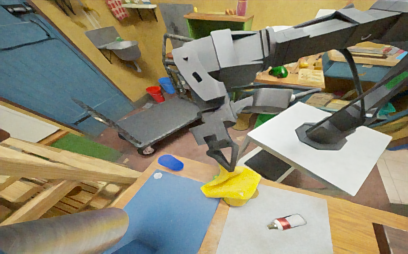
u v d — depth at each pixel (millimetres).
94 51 1143
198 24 1137
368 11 119
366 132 469
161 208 270
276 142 440
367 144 434
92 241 84
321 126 380
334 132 365
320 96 1225
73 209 344
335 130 370
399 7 106
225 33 110
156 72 1841
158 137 1097
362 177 360
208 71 123
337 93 1281
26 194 206
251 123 1598
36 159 242
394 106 1314
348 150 418
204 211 266
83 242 79
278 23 1004
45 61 932
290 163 418
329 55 927
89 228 85
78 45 1039
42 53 906
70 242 73
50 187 222
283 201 288
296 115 529
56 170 209
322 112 541
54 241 67
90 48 1111
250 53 122
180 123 1205
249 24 1005
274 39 111
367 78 942
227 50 114
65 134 818
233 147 151
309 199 290
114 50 1143
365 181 1130
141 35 1412
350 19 113
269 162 912
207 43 113
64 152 699
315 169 376
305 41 114
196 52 112
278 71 731
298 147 426
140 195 286
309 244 240
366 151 416
